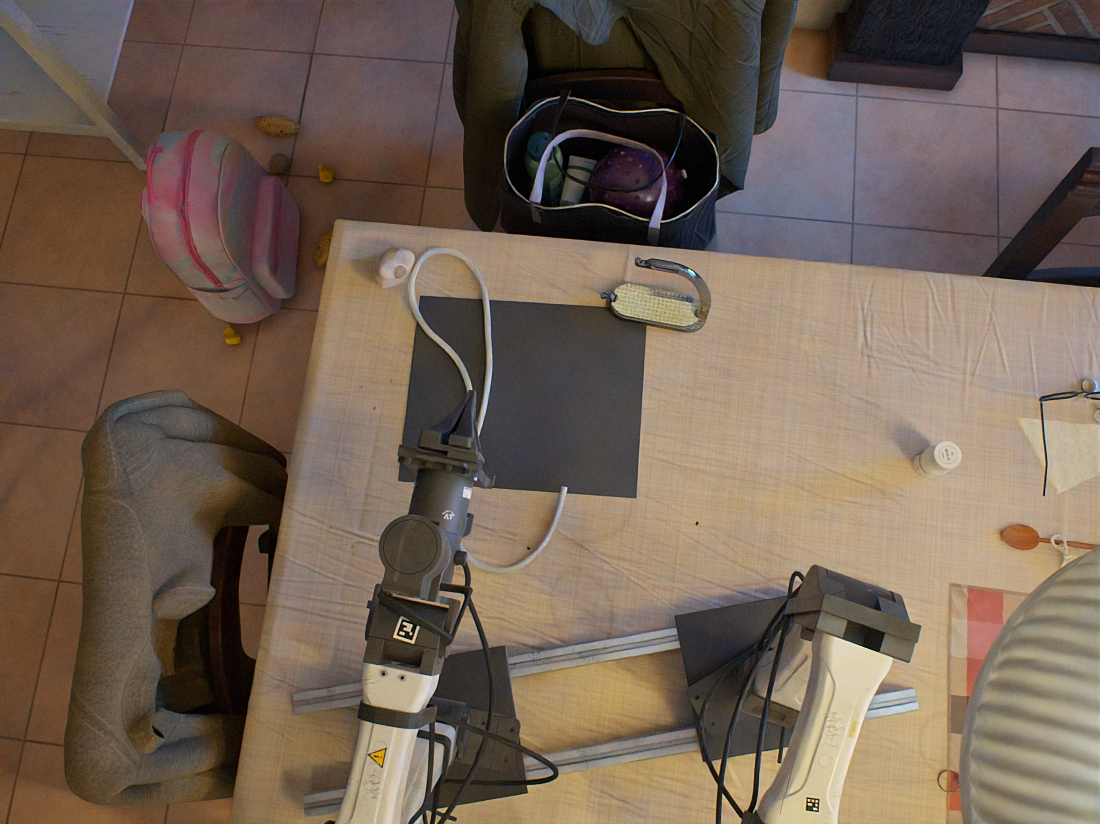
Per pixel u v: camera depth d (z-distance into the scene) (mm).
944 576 1312
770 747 1232
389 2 2450
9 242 2322
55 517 2152
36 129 2176
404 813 951
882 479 1348
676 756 1268
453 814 1260
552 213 1523
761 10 1464
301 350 2228
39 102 2151
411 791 986
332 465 1379
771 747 1232
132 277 2288
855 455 1357
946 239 2241
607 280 1433
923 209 2262
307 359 2223
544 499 1357
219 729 1354
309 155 2351
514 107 1630
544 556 1338
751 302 1418
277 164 2305
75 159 2371
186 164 1869
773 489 1350
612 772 1266
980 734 409
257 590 2097
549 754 1245
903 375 1383
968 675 1279
